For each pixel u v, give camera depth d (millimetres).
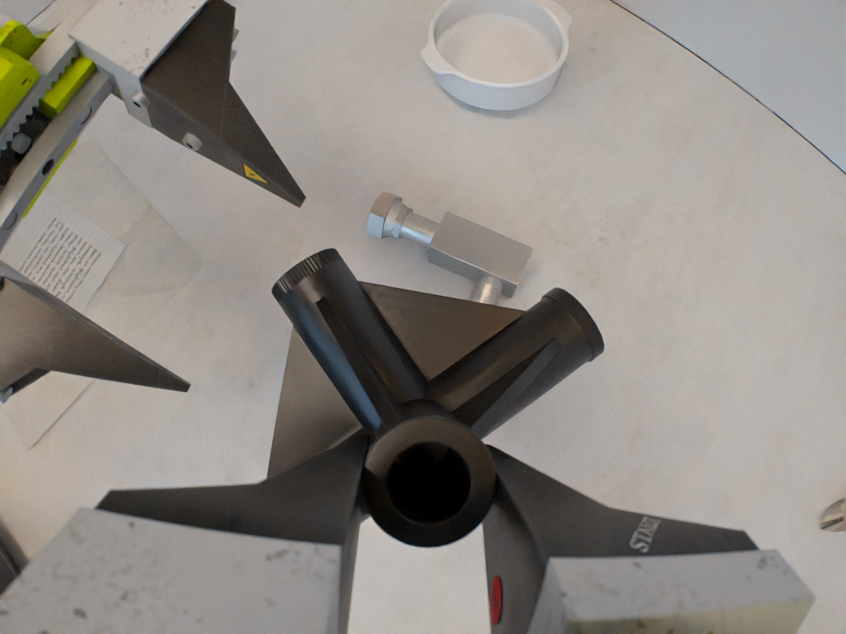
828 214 398
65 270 404
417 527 99
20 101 119
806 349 366
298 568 59
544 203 406
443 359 164
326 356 155
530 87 381
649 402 361
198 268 400
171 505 71
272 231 407
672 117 427
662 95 434
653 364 368
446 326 165
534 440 357
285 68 453
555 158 417
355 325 154
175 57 136
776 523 331
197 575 56
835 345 366
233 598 53
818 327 370
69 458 362
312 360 163
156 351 383
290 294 155
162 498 72
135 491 73
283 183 159
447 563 336
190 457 361
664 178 410
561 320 156
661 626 55
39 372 144
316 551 63
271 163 156
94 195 424
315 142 429
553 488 95
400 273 394
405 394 153
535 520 79
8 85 108
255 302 391
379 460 100
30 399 375
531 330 157
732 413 356
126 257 406
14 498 353
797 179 408
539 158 418
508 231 400
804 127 412
